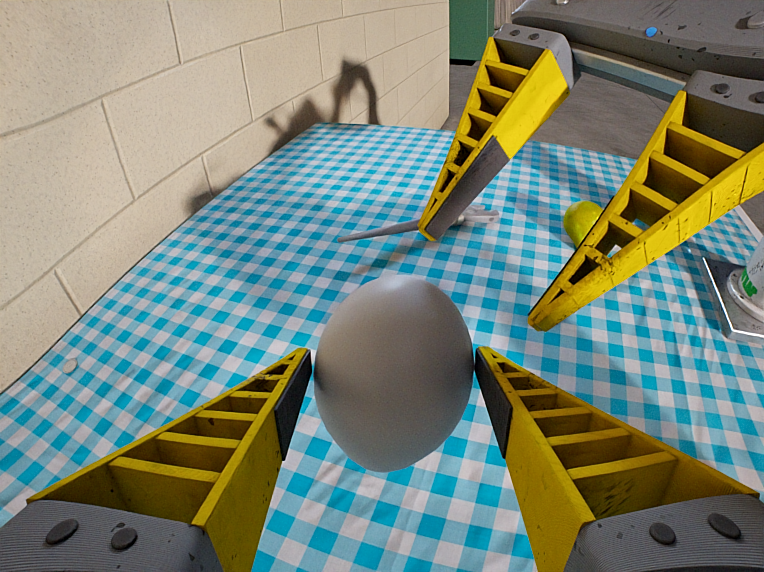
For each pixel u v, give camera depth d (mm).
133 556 50
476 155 165
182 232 692
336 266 591
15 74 407
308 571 278
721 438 331
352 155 912
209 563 58
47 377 431
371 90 1660
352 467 355
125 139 604
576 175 806
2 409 390
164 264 618
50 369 441
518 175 805
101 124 546
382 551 292
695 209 104
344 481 344
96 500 69
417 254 606
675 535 52
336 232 662
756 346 418
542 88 163
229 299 544
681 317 473
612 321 479
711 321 462
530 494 87
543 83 162
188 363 456
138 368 448
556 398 113
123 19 524
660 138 114
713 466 310
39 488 318
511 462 105
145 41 580
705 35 106
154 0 567
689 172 104
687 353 425
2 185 416
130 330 500
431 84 2663
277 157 932
